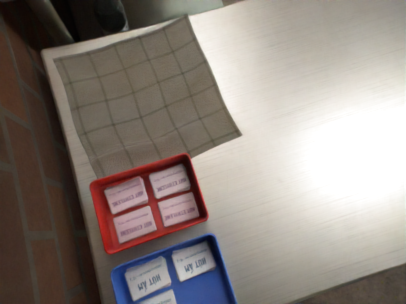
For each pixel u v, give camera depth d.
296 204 0.571
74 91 0.600
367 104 0.625
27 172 0.494
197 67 0.626
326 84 0.631
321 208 0.571
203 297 0.523
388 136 0.611
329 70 0.639
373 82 0.637
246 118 0.606
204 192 0.567
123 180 0.560
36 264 0.440
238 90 0.619
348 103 0.624
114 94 0.603
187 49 0.634
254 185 0.575
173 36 0.639
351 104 0.623
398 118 0.620
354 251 0.556
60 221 0.560
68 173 0.681
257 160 0.587
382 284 1.226
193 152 0.583
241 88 0.621
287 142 0.598
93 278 0.644
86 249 0.650
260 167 0.584
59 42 0.736
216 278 0.531
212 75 0.623
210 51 0.637
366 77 0.639
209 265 0.521
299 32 0.657
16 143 0.490
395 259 0.557
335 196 0.578
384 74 0.642
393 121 0.619
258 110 0.611
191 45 0.636
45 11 0.644
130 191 0.542
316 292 0.538
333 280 0.543
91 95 0.600
